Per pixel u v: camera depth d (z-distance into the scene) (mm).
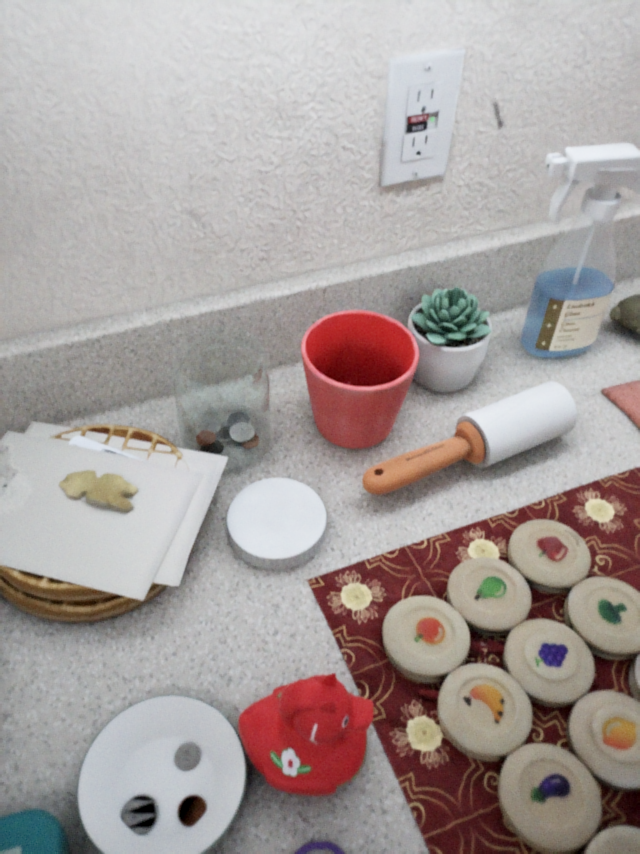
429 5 609
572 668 553
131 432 681
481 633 589
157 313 700
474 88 677
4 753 525
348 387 643
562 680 548
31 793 508
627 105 756
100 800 491
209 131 612
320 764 485
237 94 600
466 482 698
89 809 482
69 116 564
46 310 670
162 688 558
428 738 536
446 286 802
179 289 707
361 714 478
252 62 587
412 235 768
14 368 670
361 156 681
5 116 548
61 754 525
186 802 497
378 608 606
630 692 562
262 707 509
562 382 793
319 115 639
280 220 696
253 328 742
